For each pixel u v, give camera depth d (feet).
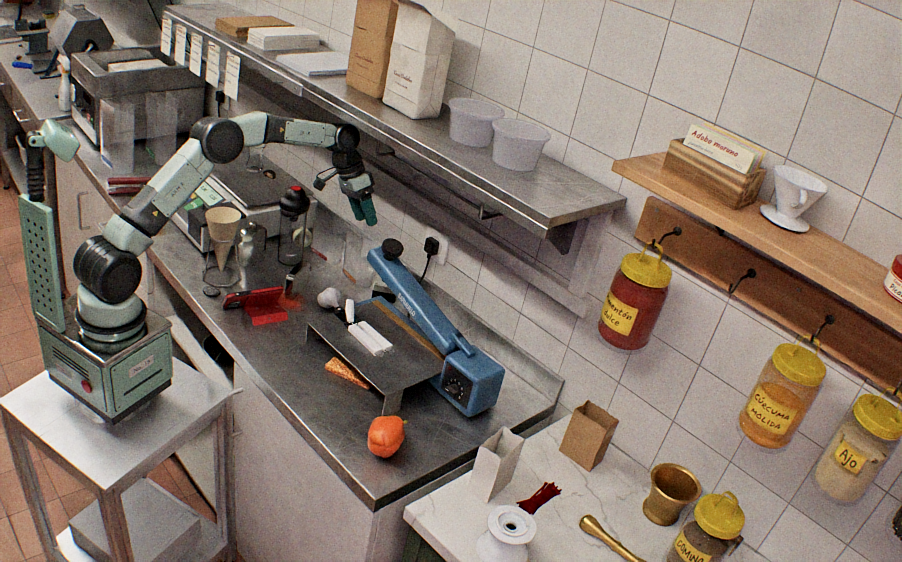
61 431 4.768
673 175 3.786
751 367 4.173
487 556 3.977
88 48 8.898
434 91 5.027
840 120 3.417
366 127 5.026
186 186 4.685
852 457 3.301
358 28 5.232
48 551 5.756
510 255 5.345
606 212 4.620
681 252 4.279
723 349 4.293
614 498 4.643
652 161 3.985
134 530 5.916
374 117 4.938
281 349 5.328
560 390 5.359
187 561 6.140
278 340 5.415
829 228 3.615
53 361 4.771
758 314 4.062
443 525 4.183
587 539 4.285
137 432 4.970
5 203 11.815
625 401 4.963
